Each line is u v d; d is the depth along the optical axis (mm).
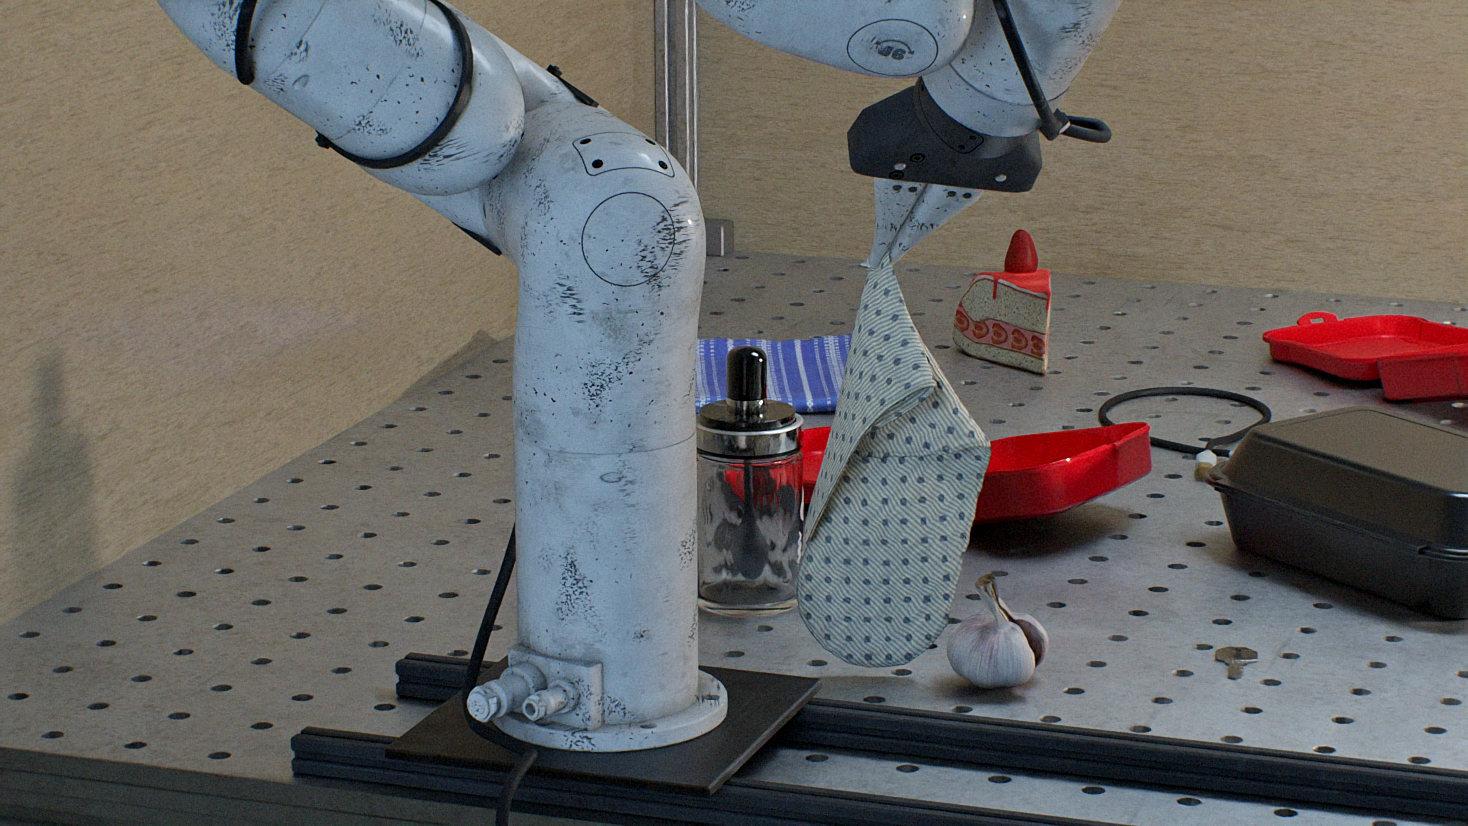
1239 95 3059
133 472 2384
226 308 2487
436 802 1957
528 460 1947
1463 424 2674
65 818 2061
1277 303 3039
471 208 2005
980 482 2119
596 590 1944
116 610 2272
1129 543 2397
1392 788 1932
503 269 2920
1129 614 2261
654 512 1942
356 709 2097
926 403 2092
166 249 2402
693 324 1939
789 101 3191
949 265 3178
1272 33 3037
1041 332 2807
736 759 1939
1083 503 2370
